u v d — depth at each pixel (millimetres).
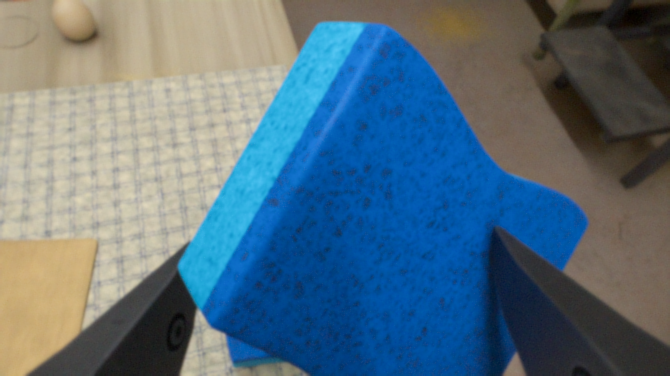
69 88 549
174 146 524
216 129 544
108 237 459
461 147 102
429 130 95
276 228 84
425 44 1940
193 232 473
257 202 88
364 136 87
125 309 92
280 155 89
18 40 584
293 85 98
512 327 105
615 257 1507
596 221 1572
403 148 93
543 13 2148
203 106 559
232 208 94
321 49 95
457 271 114
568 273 1456
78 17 561
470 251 114
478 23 2054
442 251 109
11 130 510
